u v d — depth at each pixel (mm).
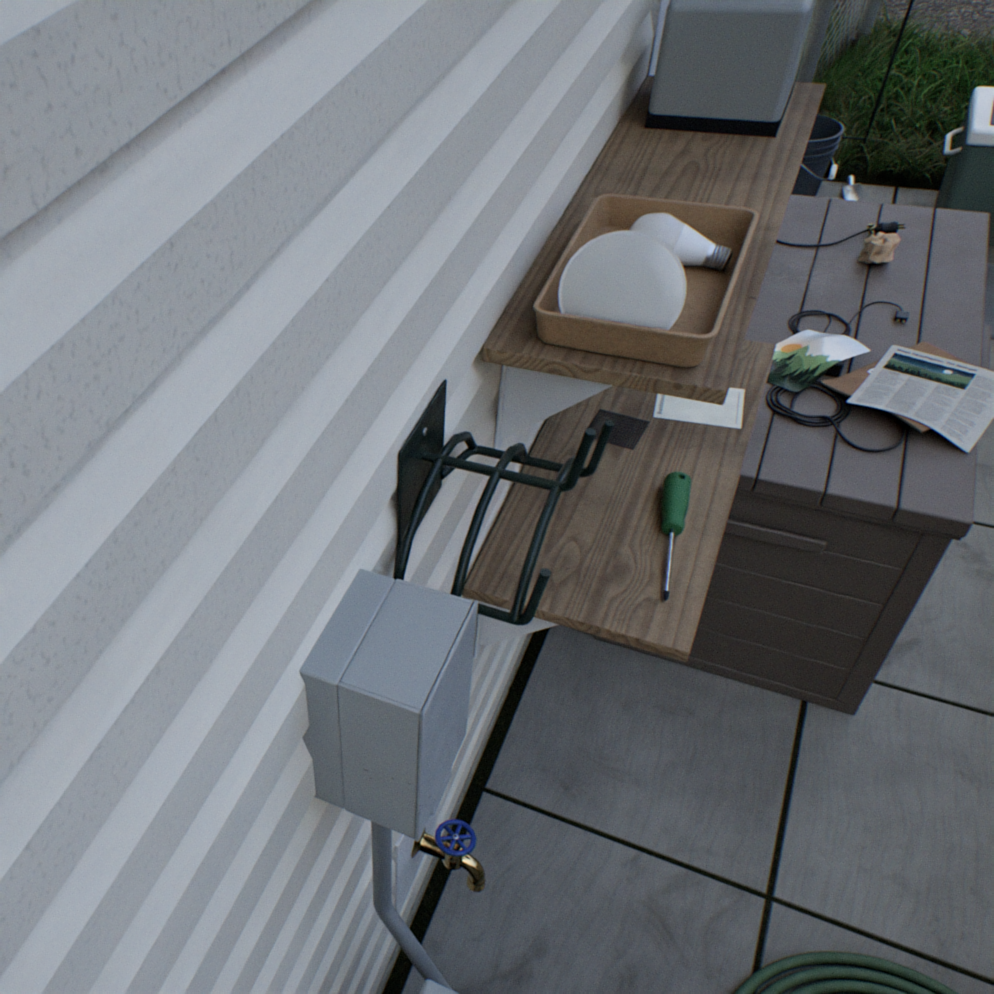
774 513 1838
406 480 916
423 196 759
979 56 4093
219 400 553
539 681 2224
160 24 414
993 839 1833
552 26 955
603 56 1193
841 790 1942
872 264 2225
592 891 1865
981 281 2124
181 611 587
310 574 764
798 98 1369
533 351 1027
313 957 1120
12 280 389
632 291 963
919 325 2059
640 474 1412
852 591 1864
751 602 1998
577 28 1044
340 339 688
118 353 452
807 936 1754
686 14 1254
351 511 811
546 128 1041
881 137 3738
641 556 1300
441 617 837
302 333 628
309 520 757
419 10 655
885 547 1771
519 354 1028
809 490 1756
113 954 650
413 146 726
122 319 447
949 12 4616
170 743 636
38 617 452
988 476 2486
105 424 458
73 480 466
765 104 1276
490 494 898
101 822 563
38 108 363
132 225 443
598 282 985
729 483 1375
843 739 2020
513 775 2063
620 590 1263
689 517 1339
